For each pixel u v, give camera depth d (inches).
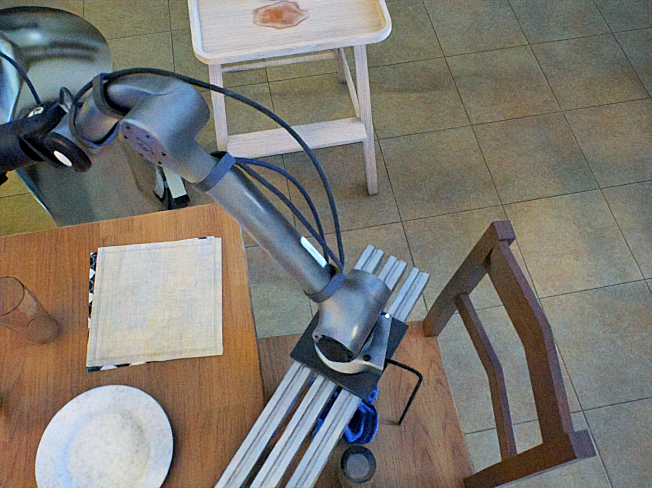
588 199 75.95
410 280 37.21
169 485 32.67
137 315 37.37
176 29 91.08
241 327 37.05
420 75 86.29
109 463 33.05
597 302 69.15
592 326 67.75
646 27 90.78
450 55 88.17
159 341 36.54
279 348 48.00
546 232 73.66
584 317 68.27
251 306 37.76
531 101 83.83
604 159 78.95
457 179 77.53
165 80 23.94
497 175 77.80
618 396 63.93
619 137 80.69
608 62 87.34
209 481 32.76
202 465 33.16
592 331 67.46
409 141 80.55
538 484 59.75
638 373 65.12
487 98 84.13
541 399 32.73
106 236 40.21
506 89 84.92
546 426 32.10
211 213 41.05
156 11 93.02
